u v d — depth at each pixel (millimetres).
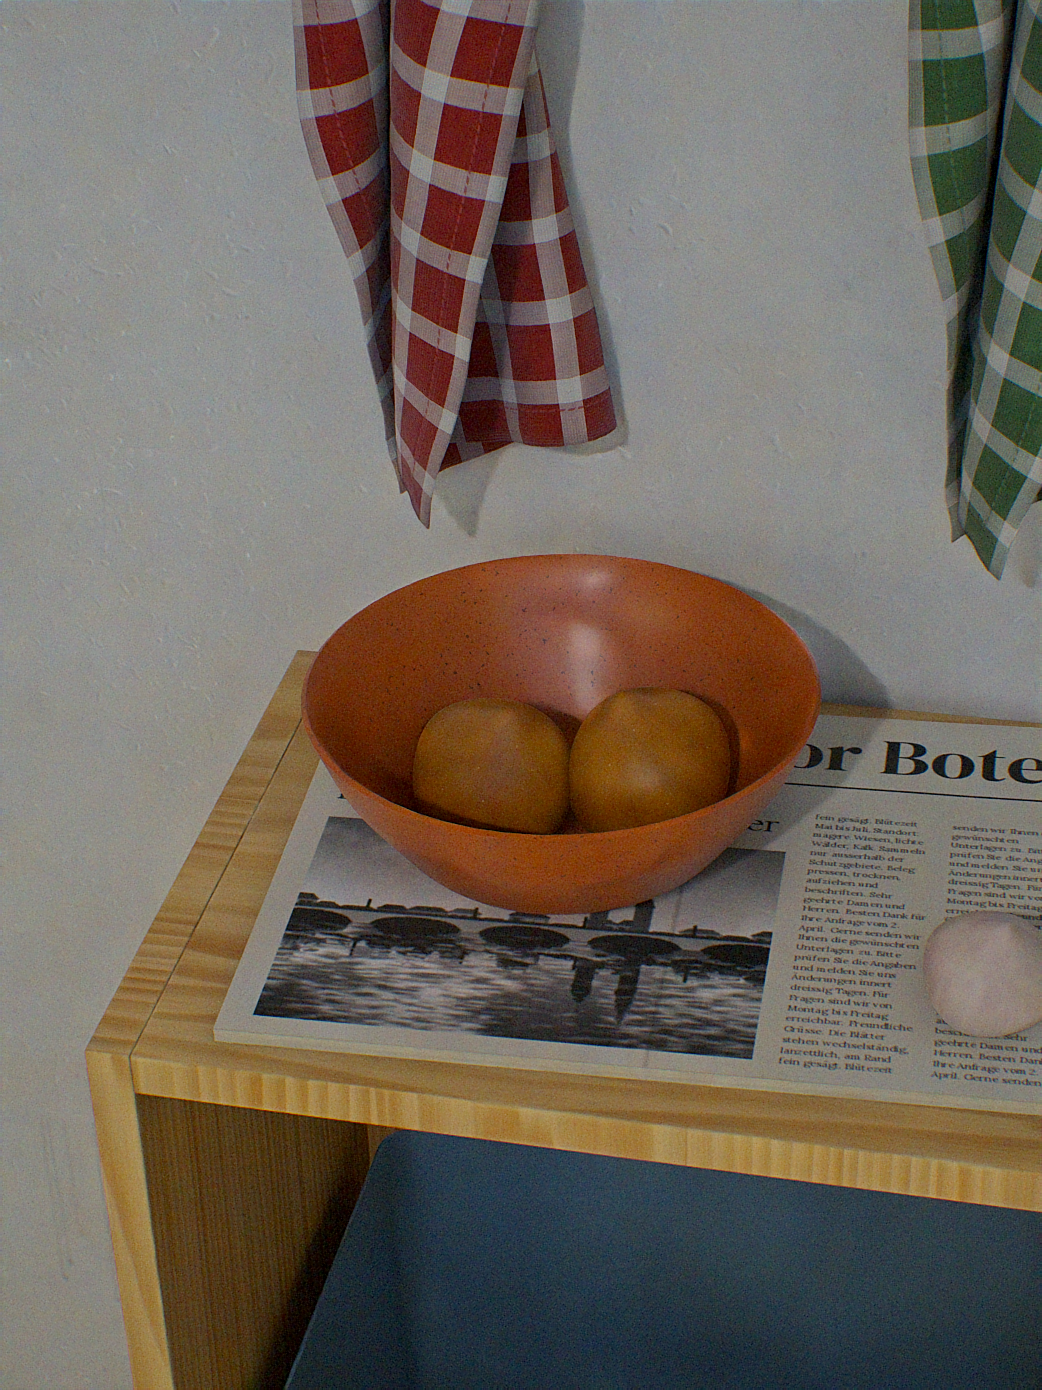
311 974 1112
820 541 1238
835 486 1222
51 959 1466
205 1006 1108
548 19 1138
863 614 1253
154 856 1414
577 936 1127
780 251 1170
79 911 1444
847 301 1175
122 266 1240
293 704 1278
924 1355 1419
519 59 1078
